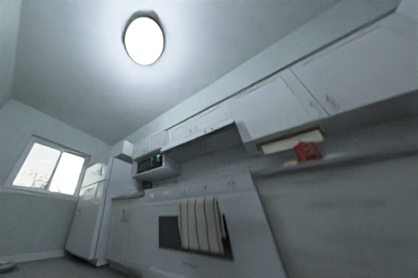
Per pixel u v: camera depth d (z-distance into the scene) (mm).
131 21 1095
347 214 495
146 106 1897
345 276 432
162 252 854
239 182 708
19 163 1733
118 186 1750
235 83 1338
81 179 2258
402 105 738
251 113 1159
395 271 404
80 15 1072
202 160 1669
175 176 1867
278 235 594
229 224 665
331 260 483
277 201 636
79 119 2167
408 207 425
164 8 1027
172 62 1371
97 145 2603
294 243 555
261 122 1078
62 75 1517
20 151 1717
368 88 761
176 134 1709
